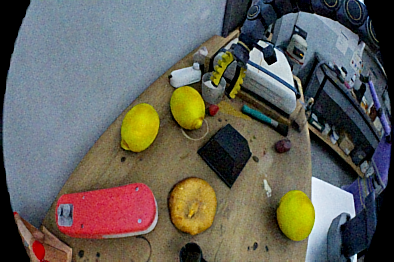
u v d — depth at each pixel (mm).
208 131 347
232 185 275
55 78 149
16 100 74
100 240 181
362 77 637
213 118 373
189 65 514
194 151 312
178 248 202
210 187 257
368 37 68
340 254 158
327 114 1655
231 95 354
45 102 140
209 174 285
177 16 409
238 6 974
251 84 395
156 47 387
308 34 1323
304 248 195
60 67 153
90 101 246
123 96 340
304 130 395
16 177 81
